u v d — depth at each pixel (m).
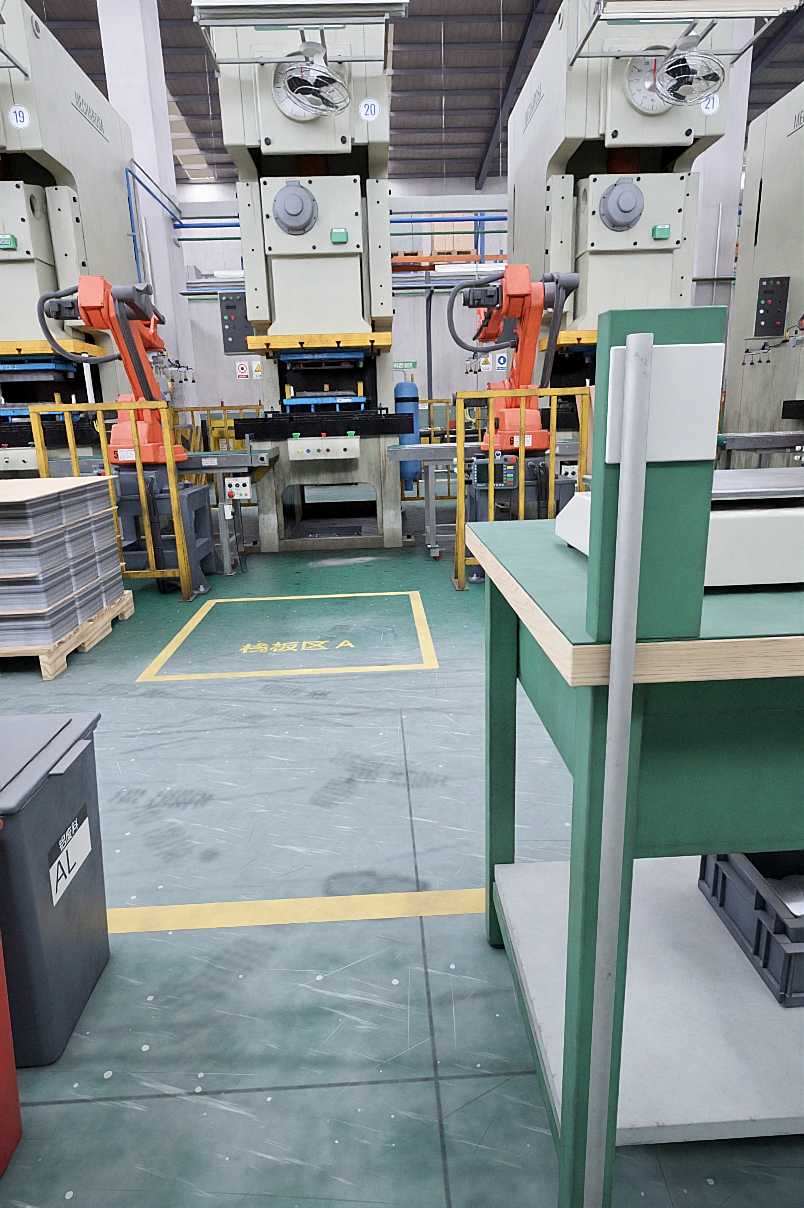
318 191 5.108
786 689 0.653
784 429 6.590
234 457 4.898
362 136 4.940
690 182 5.437
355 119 4.911
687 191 5.453
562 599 0.727
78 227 5.435
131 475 4.295
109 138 6.176
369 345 5.428
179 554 4.185
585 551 0.878
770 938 1.041
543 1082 0.963
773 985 1.026
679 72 4.505
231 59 4.623
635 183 5.180
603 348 0.538
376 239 5.452
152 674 3.025
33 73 4.781
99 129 5.948
